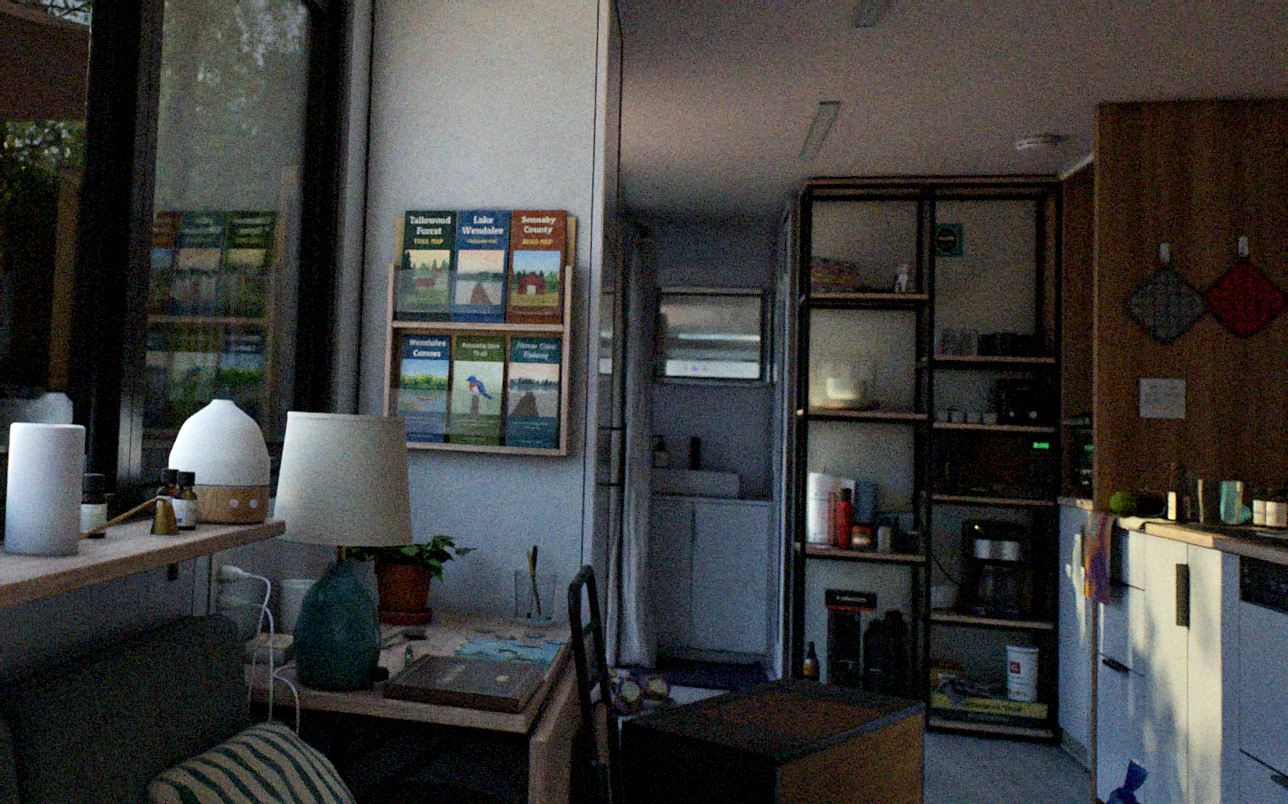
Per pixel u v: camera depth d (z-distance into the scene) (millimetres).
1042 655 4995
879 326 5308
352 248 2511
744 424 6531
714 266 6632
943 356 4954
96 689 1273
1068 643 4645
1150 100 3793
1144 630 3358
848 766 2931
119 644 1472
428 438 2471
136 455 1581
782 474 5733
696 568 6147
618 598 5907
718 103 4046
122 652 1392
